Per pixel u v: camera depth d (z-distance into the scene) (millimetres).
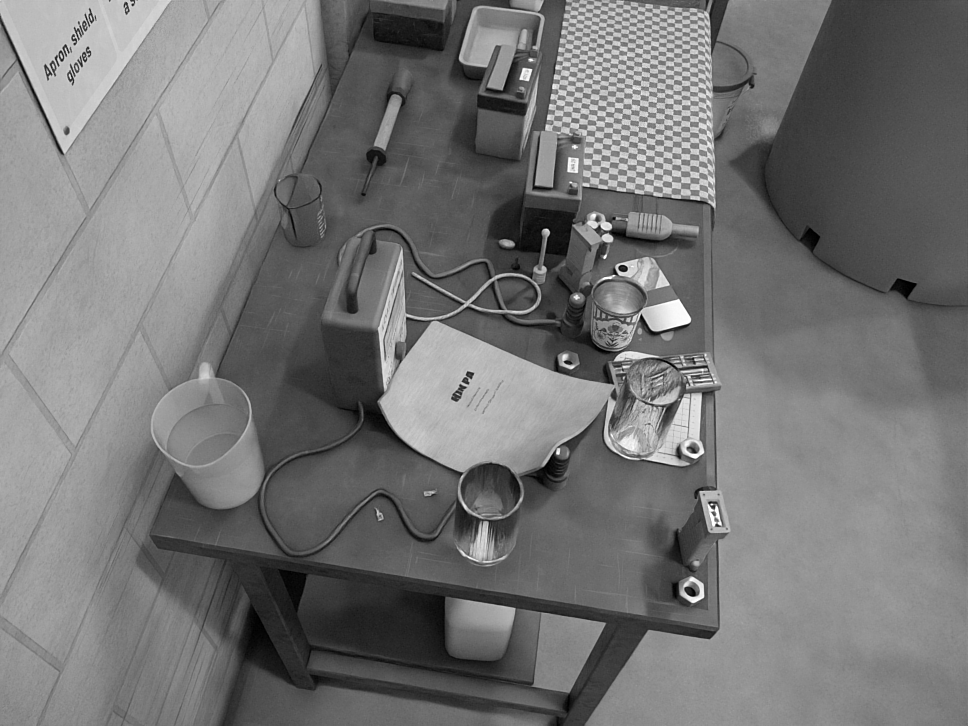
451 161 1465
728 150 2910
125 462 1113
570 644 1864
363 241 1011
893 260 2440
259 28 1358
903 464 2183
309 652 1653
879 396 2310
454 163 1462
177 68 1092
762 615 1923
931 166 2181
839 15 2287
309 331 1228
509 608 1492
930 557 2029
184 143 1147
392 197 1404
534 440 1104
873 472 2164
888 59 2118
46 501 932
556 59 1661
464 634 1509
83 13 856
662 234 1348
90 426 1006
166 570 1308
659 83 1624
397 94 1522
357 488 1080
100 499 1058
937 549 2042
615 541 1052
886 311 2498
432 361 1196
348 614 1682
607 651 1269
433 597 1711
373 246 1044
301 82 1618
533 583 1015
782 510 2087
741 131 2976
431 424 1135
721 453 2177
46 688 991
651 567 1034
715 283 2533
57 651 1005
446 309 1265
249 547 1025
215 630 1592
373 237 1025
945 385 2343
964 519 2094
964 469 2182
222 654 1657
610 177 1456
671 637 1883
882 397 2308
